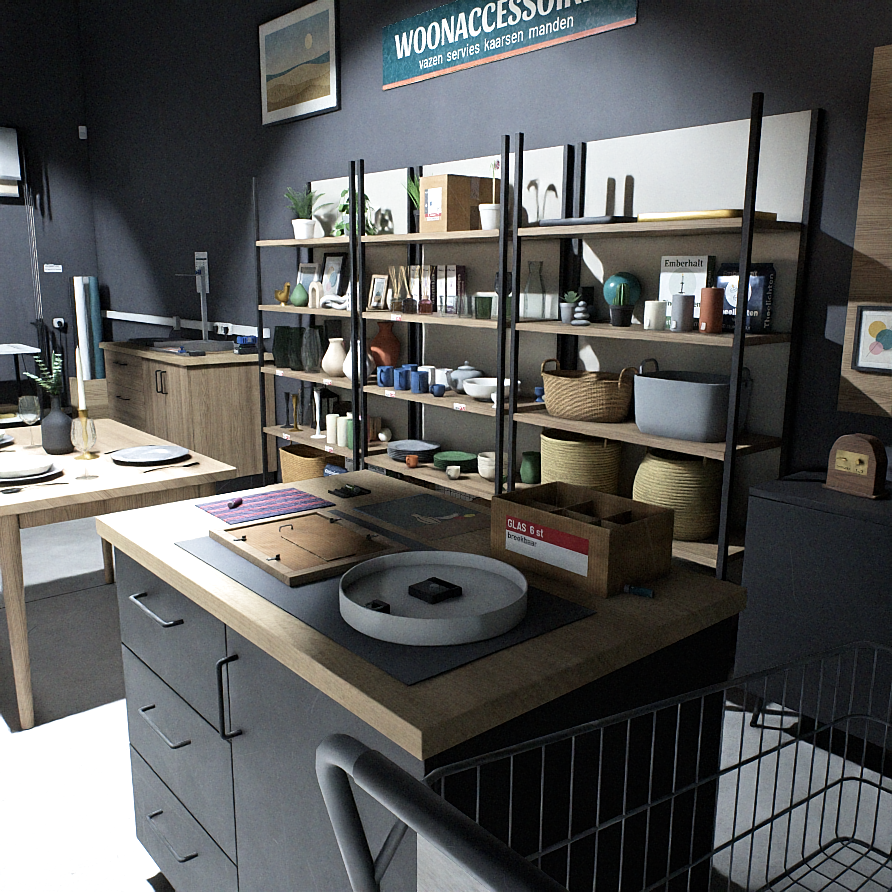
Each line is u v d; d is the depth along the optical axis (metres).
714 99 2.940
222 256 5.948
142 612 1.763
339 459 4.809
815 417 2.809
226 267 5.922
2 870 2.036
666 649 1.357
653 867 1.442
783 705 1.205
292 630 1.265
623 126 3.242
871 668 2.332
